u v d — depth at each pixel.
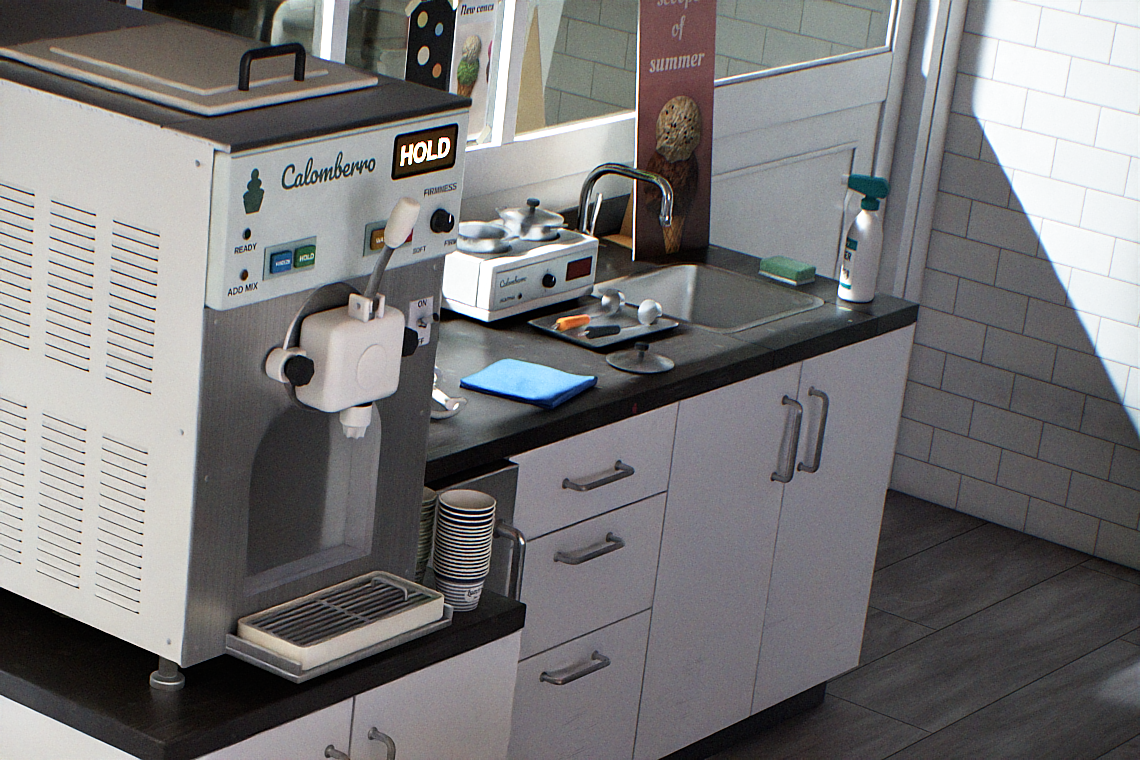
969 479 7.895
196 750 4.141
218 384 4.023
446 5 6.046
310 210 4.013
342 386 4.095
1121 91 7.327
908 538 7.727
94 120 3.989
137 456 4.111
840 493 6.346
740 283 6.386
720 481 5.958
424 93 4.201
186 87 4.034
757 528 6.131
